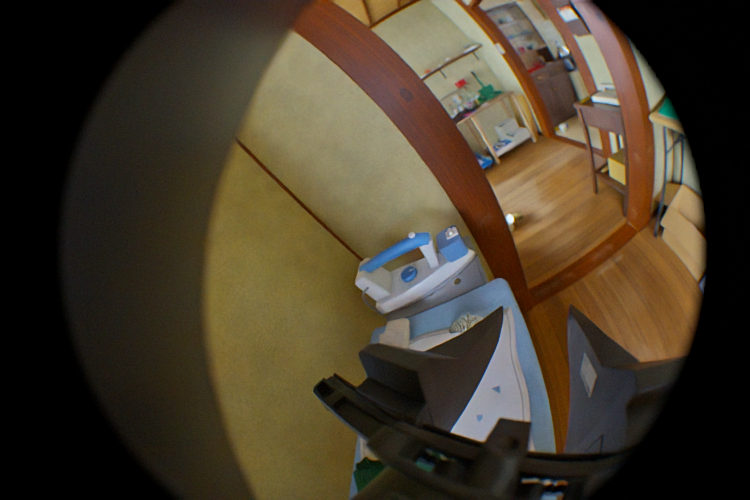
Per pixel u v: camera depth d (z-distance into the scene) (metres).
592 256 0.660
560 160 1.209
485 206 0.519
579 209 0.862
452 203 0.536
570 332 0.059
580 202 0.875
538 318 0.756
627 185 0.420
